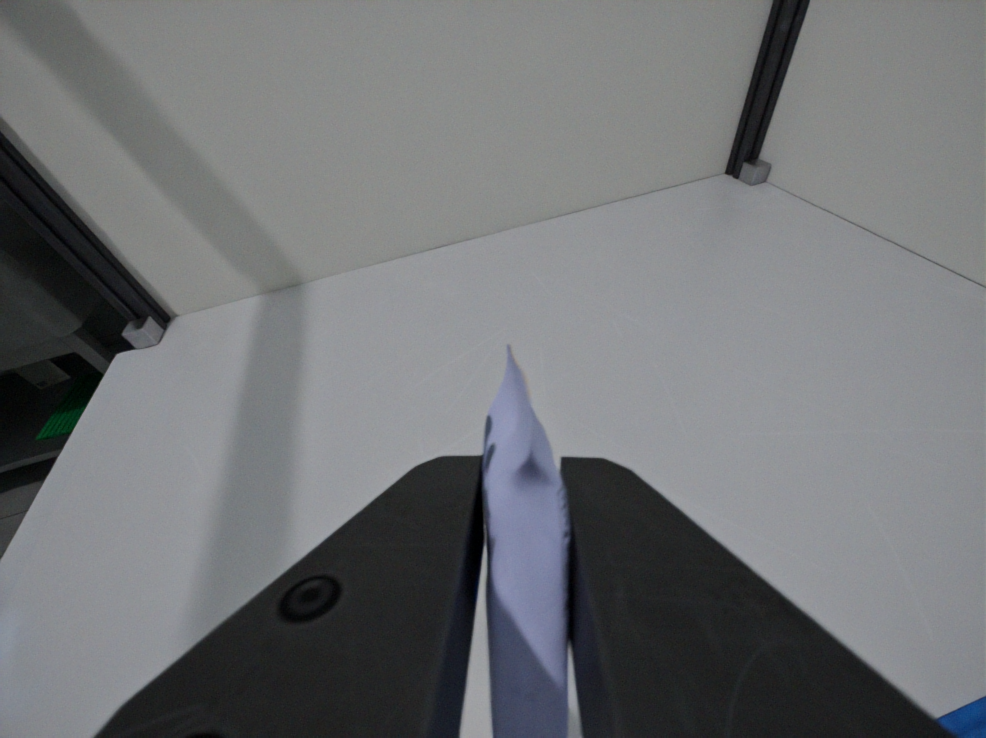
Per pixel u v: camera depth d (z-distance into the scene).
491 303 0.490
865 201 0.490
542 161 0.555
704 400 0.356
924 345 0.367
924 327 0.381
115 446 0.406
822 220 0.525
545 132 0.530
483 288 0.514
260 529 0.324
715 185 0.626
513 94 0.489
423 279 0.546
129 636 0.280
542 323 0.453
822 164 0.526
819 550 0.264
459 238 0.599
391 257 0.590
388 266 0.581
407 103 0.465
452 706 0.054
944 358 0.354
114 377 0.488
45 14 0.346
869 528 0.269
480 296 0.503
